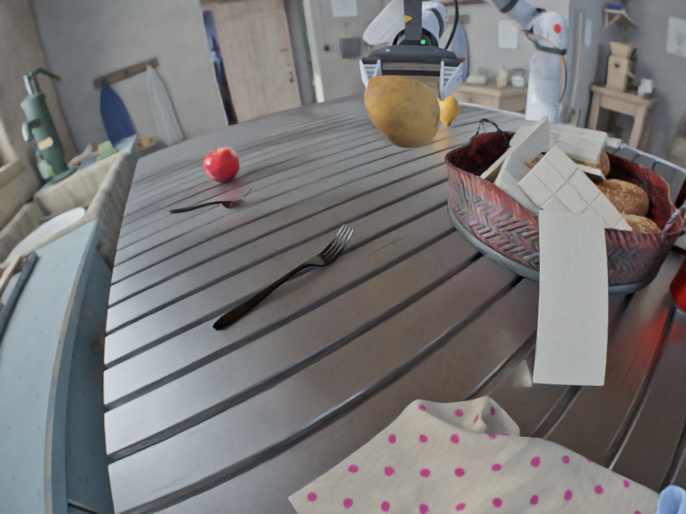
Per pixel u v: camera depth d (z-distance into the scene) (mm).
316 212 446
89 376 322
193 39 1940
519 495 123
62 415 197
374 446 178
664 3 1439
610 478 115
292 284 321
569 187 258
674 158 2099
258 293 306
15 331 270
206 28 4868
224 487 160
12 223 739
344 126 852
